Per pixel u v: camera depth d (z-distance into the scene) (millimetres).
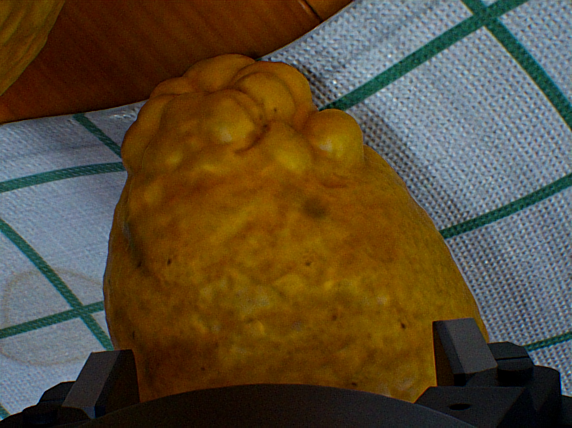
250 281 267
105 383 228
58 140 338
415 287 277
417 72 307
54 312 388
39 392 416
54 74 325
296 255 269
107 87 325
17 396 420
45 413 206
